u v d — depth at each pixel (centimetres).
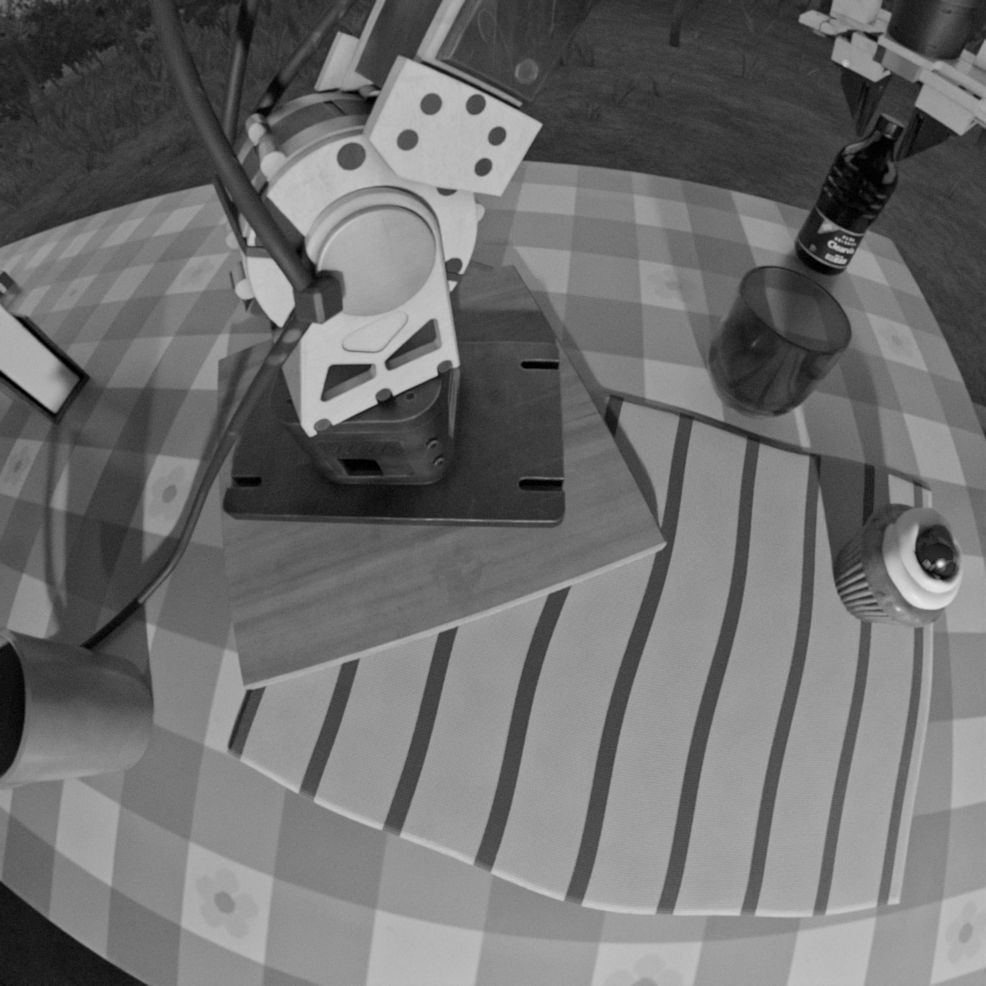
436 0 8.2
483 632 24.0
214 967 15.6
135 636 23.8
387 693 22.7
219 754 21.1
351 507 24.7
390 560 24.5
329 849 19.2
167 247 41.4
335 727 21.9
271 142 10.0
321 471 24.6
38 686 14.0
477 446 26.1
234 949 16.2
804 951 15.6
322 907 17.8
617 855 19.0
